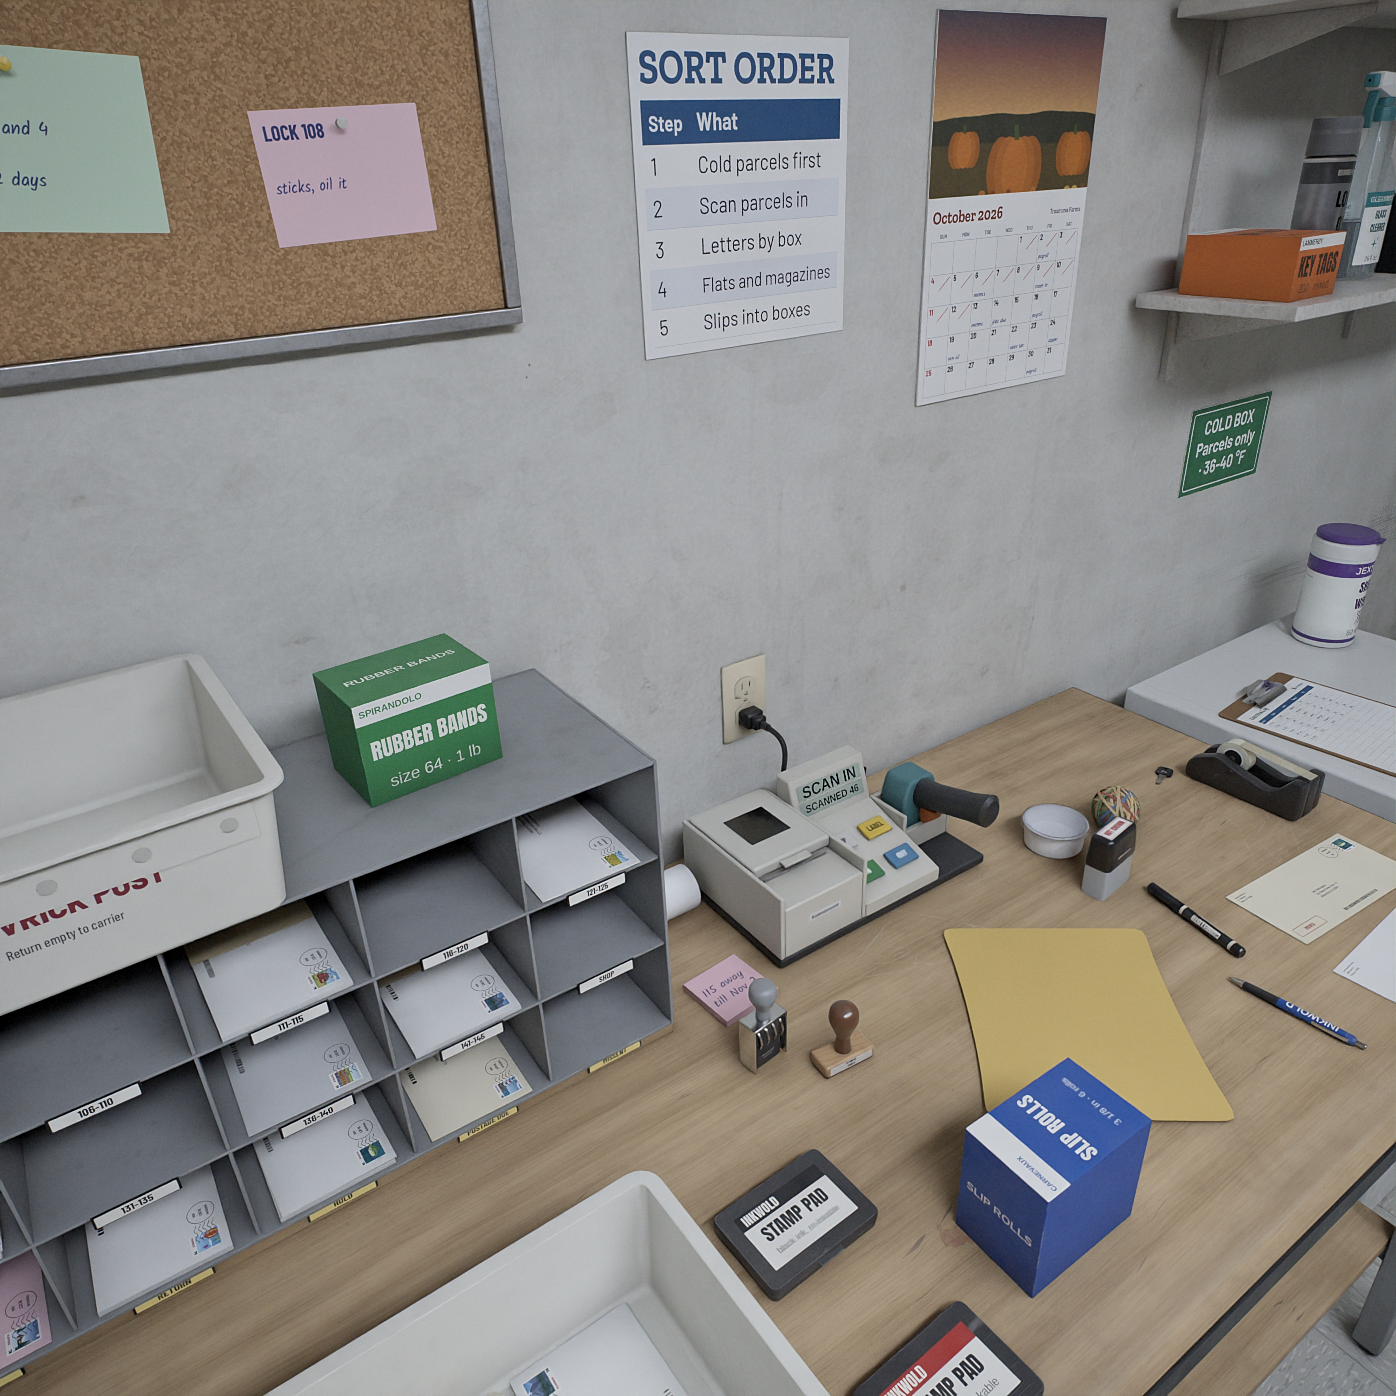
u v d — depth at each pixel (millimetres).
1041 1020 1114
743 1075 1072
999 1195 848
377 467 998
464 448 1041
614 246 1054
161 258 828
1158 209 1507
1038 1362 809
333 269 902
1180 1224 907
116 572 902
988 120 1265
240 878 759
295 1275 896
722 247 1122
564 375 1074
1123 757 1597
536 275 1019
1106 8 1313
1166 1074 1045
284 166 852
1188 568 1914
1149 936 1236
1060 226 1400
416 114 894
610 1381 801
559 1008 1140
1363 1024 1102
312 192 871
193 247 838
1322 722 1681
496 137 934
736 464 1240
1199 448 1788
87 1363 836
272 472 945
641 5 983
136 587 915
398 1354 740
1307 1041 1084
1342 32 1603
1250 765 1480
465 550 1081
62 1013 856
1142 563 1820
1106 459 1652
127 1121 890
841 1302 857
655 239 1075
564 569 1157
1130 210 1474
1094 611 1788
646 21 991
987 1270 876
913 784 1351
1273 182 1640
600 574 1187
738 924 1259
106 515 882
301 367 927
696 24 1020
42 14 736
